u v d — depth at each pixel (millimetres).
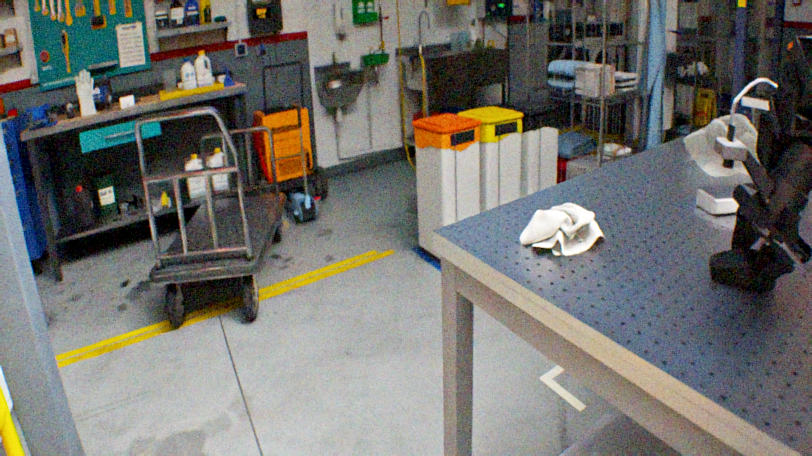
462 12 5195
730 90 4581
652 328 533
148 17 3575
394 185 4388
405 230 3442
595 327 550
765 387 413
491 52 4738
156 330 2441
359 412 1848
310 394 1958
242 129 3167
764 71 4382
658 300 584
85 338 2377
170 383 2042
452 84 4564
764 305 536
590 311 582
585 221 721
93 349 2284
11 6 2936
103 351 2267
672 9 3423
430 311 2469
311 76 4430
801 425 361
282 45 4228
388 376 2034
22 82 3135
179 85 3699
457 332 858
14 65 3079
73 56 3293
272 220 2874
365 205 3970
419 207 3018
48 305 2717
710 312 543
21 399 1029
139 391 1990
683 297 582
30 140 2763
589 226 743
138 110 3085
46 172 3355
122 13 3435
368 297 2643
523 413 1765
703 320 531
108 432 1752
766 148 581
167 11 3522
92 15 3312
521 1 5628
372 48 4707
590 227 741
